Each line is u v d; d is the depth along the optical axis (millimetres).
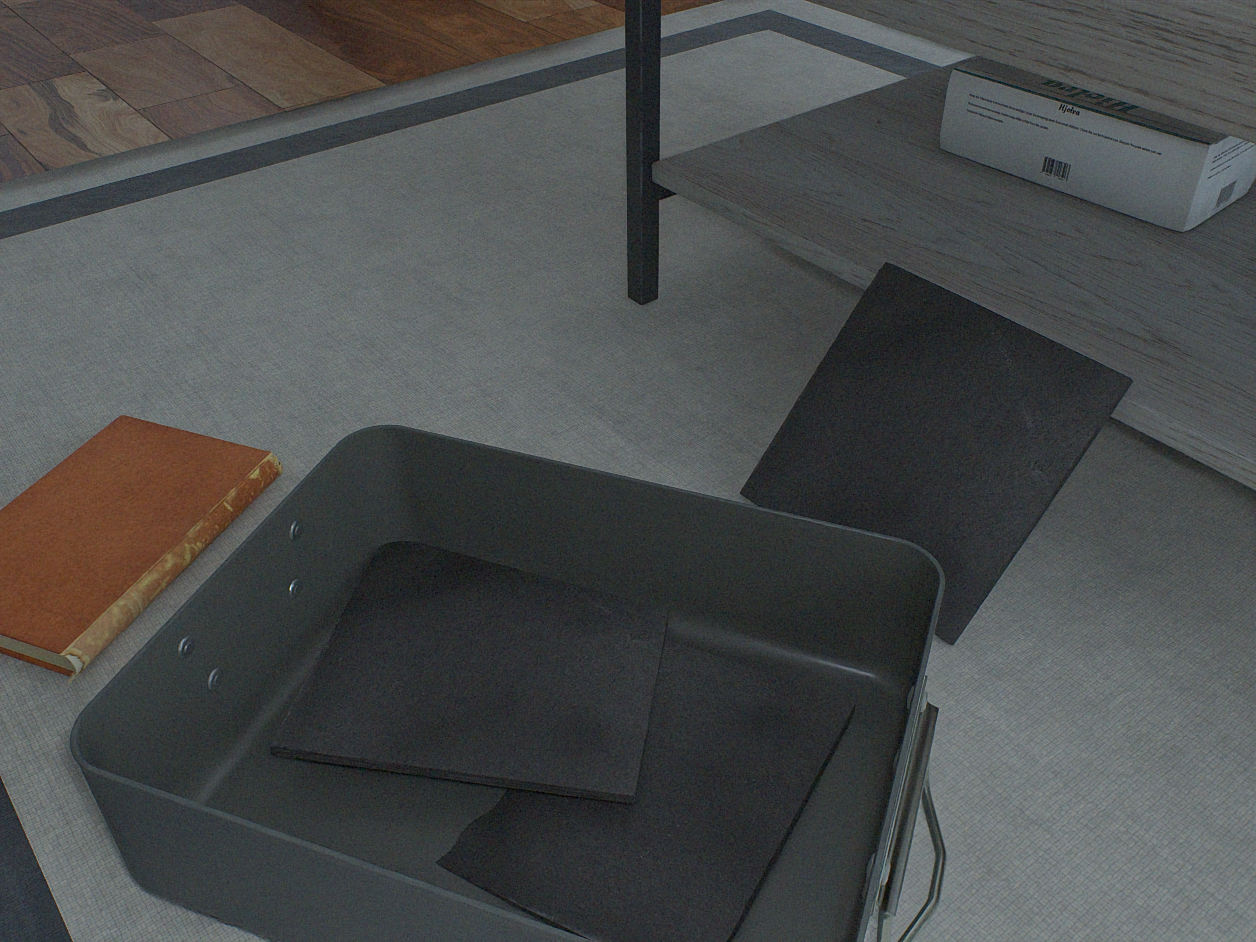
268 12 1835
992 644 746
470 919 474
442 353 1028
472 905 466
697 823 610
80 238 1208
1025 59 673
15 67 1639
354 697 655
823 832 615
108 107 1514
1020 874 615
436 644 696
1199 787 658
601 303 1096
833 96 1519
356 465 731
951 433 774
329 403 967
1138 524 838
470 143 1403
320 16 1817
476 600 733
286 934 549
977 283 834
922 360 800
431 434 719
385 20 1798
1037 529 835
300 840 490
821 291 1111
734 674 696
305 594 709
